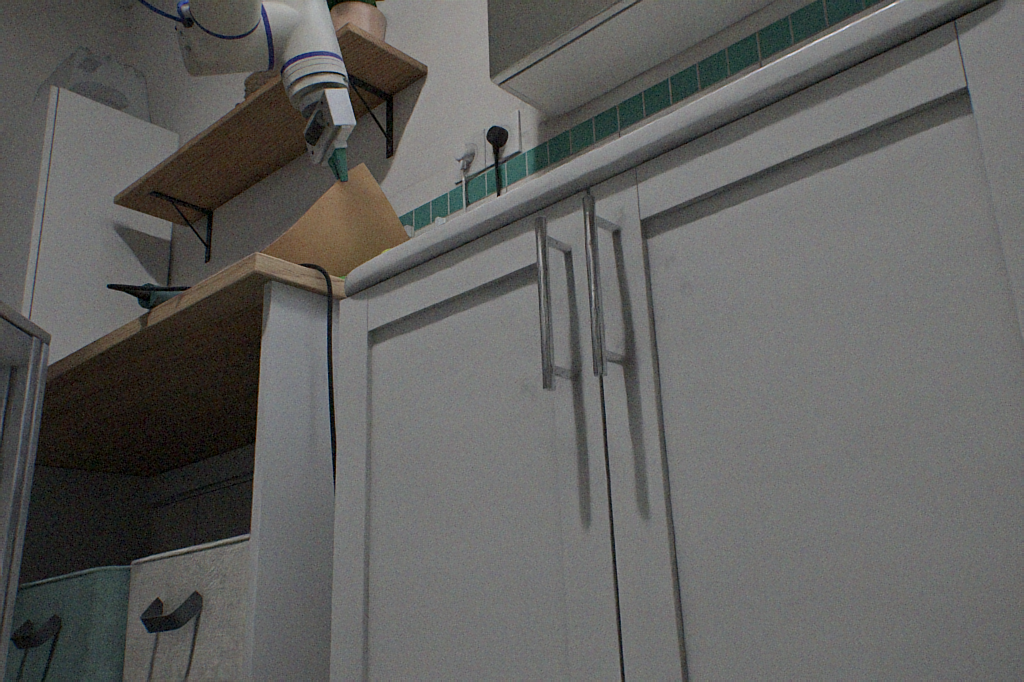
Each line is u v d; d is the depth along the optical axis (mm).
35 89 2857
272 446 1141
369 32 1893
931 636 624
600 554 808
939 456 643
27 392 1142
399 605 981
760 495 726
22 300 2251
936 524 635
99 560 2191
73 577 1472
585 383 859
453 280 1018
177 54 2816
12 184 2482
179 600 1259
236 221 2356
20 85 2827
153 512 2309
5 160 2564
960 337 649
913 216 690
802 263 742
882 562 654
